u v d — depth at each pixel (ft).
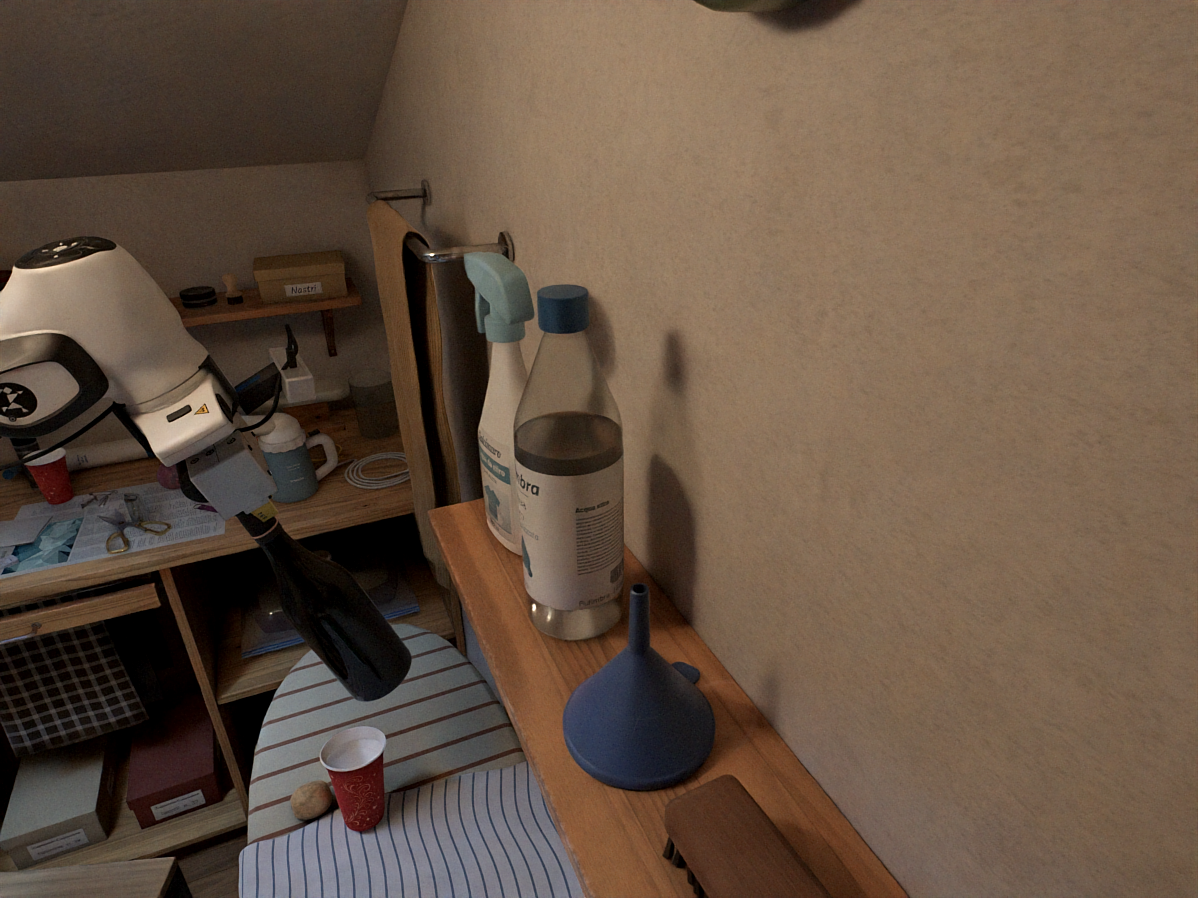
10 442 6.022
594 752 1.599
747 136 1.368
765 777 1.594
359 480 5.755
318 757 3.558
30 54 3.571
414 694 3.891
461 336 4.028
